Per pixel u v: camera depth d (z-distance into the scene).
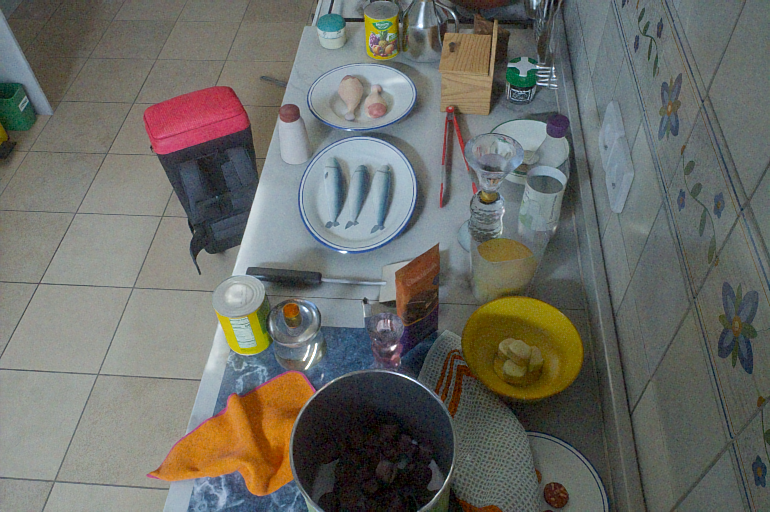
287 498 0.862
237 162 1.989
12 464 1.853
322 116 1.317
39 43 3.241
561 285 1.071
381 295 1.065
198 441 0.911
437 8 1.413
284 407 0.935
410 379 0.773
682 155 0.718
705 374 0.632
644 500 0.794
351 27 1.584
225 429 0.913
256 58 3.097
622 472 0.815
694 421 0.653
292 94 1.422
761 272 0.530
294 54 3.108
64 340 2.115
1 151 2.663
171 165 1.986
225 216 2.216
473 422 0.905
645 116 0.851
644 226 0.838
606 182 0.986
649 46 0.847
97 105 2.905
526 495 0.803
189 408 1.946
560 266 1.096
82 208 2.496
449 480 0.695
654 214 0.800
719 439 0.595
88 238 2.397
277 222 1.181
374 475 0.828
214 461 0.874
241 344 0.980
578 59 1.295
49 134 2.786
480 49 1.327
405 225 1.131
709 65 0.651
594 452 0.890
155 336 2.114
